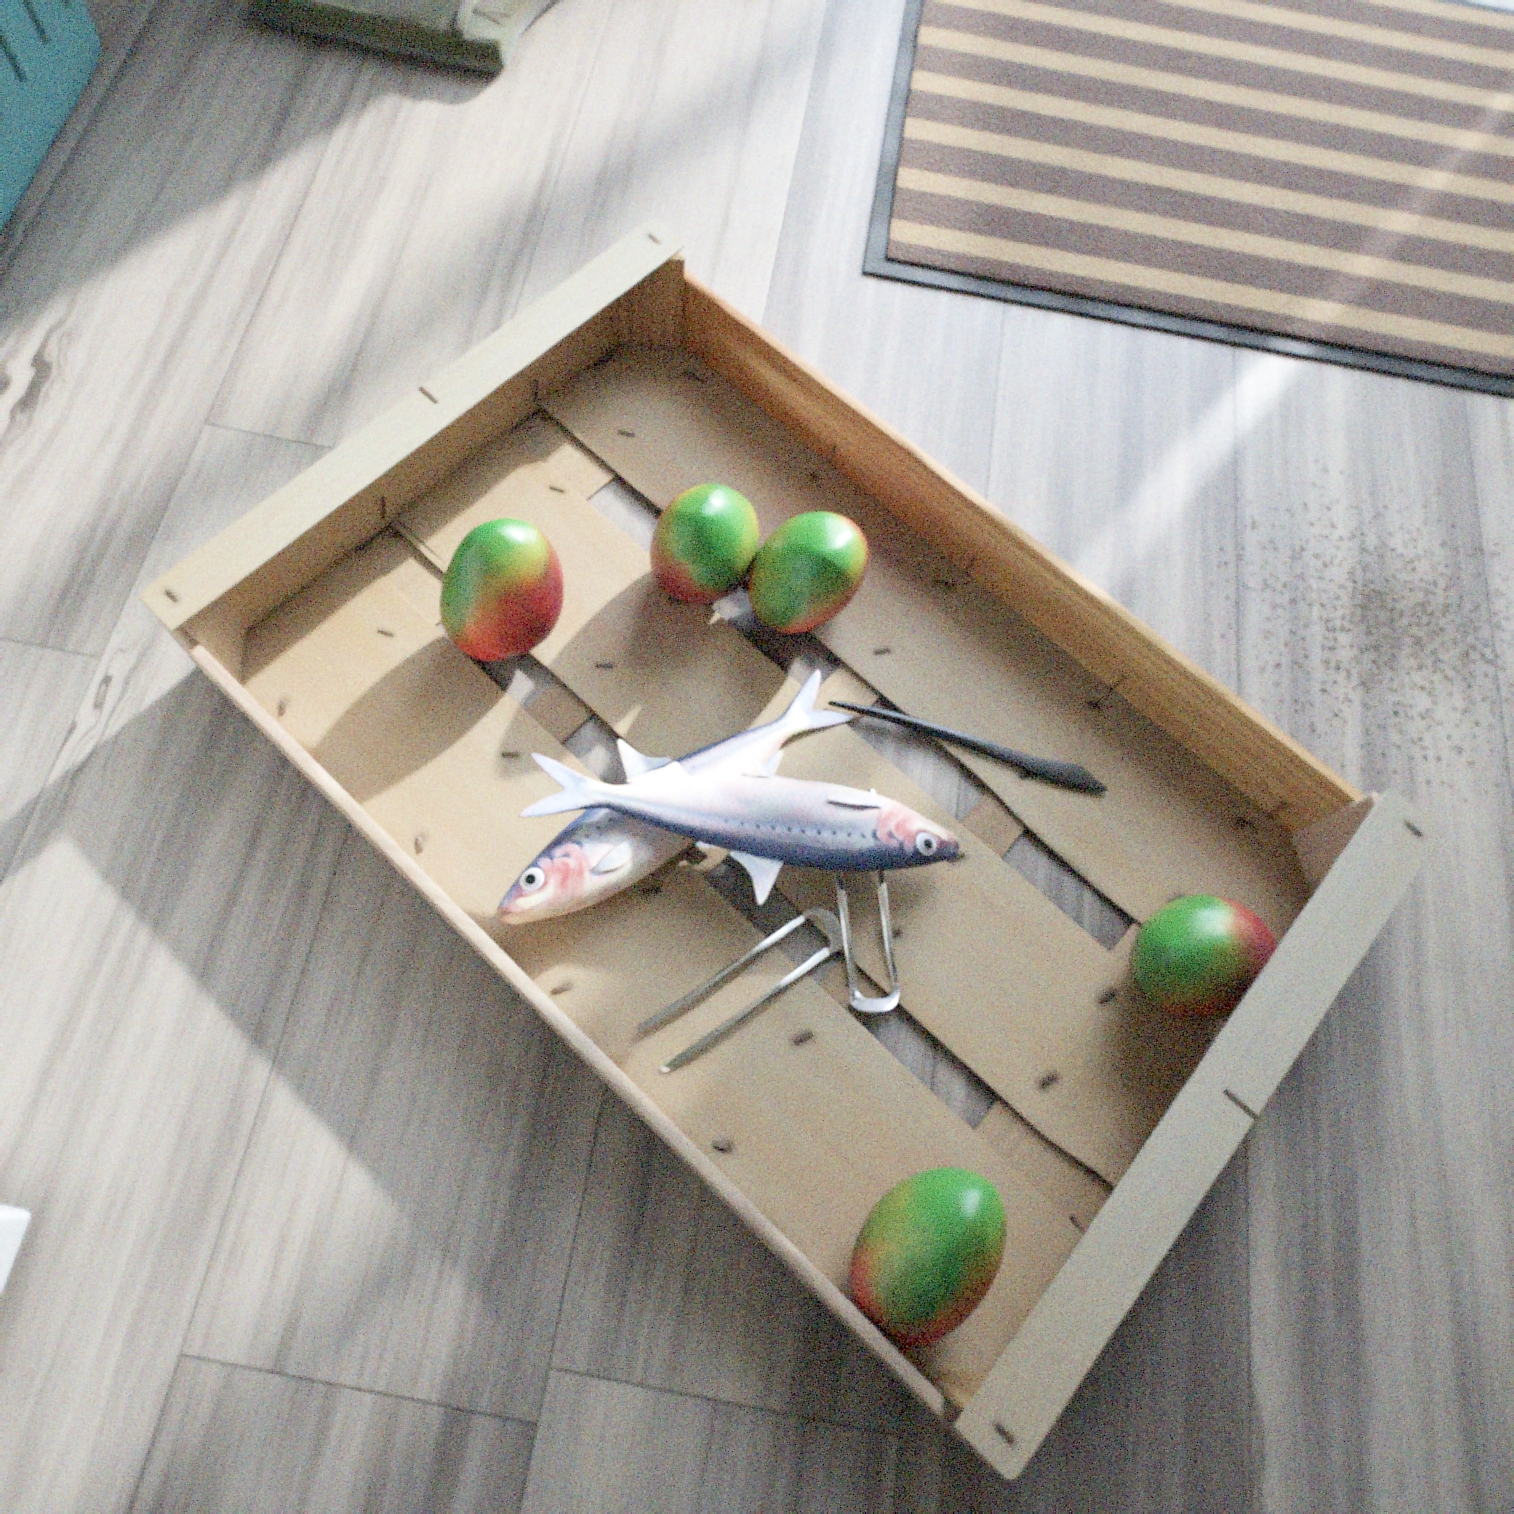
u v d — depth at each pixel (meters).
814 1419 0.500
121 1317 0.495
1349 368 0.768
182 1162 0.521
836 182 0.802
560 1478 0.484
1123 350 0.760
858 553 0.580
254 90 0.794
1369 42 0.898
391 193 0.766
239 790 0.594
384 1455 0.482
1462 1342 0.532
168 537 0.650
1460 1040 0.590
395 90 0.805
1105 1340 0.447
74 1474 0.471
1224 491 0.720
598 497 0.682
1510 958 0.610
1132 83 0.857
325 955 0.563
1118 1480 0.499
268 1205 0.517
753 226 0.779
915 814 0.575
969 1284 0.454
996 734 0.633
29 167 0.736
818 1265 0.519
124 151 0.763
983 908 0.592
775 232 0.778
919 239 0.778
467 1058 0.549
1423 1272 0.543
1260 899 0.606
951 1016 0.569
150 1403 0.483
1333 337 0.771
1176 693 0.612
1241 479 0.724
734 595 0.663
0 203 0.716
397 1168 0.527
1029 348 0.754
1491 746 0.661
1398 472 0.736
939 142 0.816
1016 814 0.615
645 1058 0.549
